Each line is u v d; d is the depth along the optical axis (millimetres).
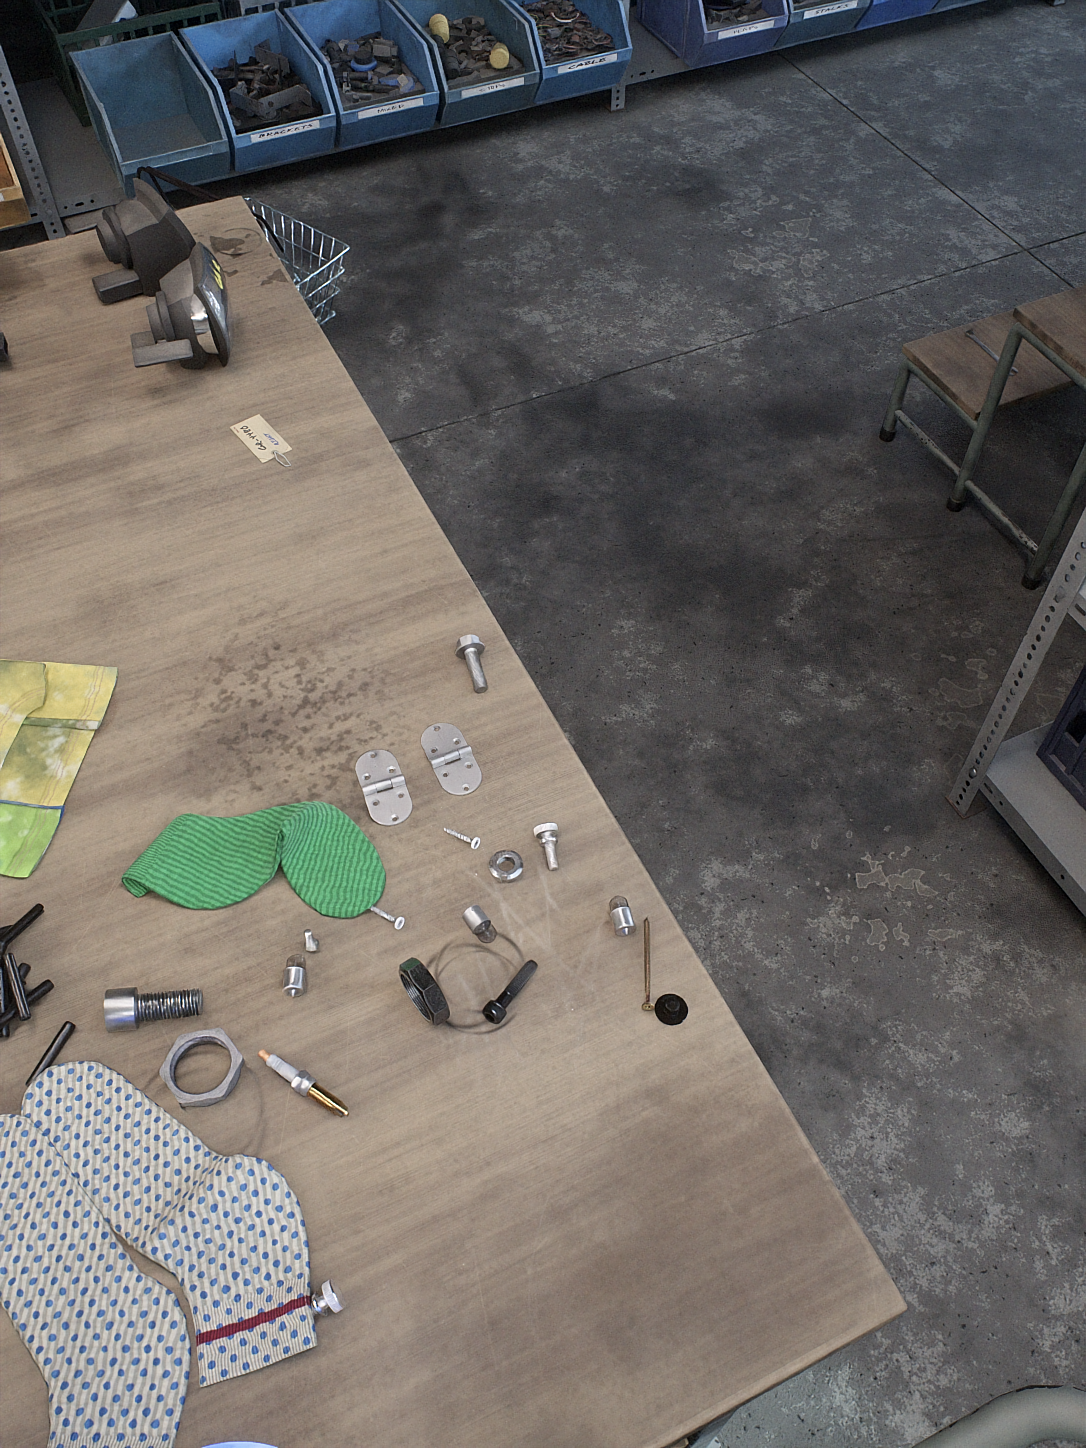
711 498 2382
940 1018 1734
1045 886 1863
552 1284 778
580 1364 751
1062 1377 1460
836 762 2002
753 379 2604
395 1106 848
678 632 2173
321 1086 847
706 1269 784
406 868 962
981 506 2368
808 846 1906
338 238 2929
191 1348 756
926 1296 1514
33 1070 856
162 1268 784
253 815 986
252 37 3015
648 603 2215
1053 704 2075
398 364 2636
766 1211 805
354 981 904
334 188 3065
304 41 2930
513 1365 751
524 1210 806
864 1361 1471
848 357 2650
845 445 2476
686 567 2270
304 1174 820
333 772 1018
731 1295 774
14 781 1009
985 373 2264
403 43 3008
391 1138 834
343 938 925
